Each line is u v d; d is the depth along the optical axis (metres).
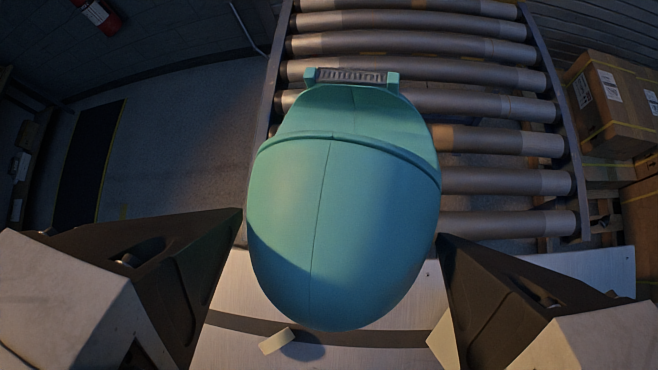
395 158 0.078
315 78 0.095
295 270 0.075
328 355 0.385
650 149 0.749
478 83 0.492
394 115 0.106
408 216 0.078
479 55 0.505
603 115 0.767
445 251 0.092
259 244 0.083
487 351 0.054
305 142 0.079
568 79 0.989
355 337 0.387
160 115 1.686
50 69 1.475
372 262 0.074
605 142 0.774
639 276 0.784
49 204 1.728
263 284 0.087
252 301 0.424
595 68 0.778
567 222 0.373
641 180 0.836
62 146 1.877
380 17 0.544
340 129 0.114
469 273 0.073
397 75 0.088
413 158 0.081
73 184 1.704
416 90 0.479
